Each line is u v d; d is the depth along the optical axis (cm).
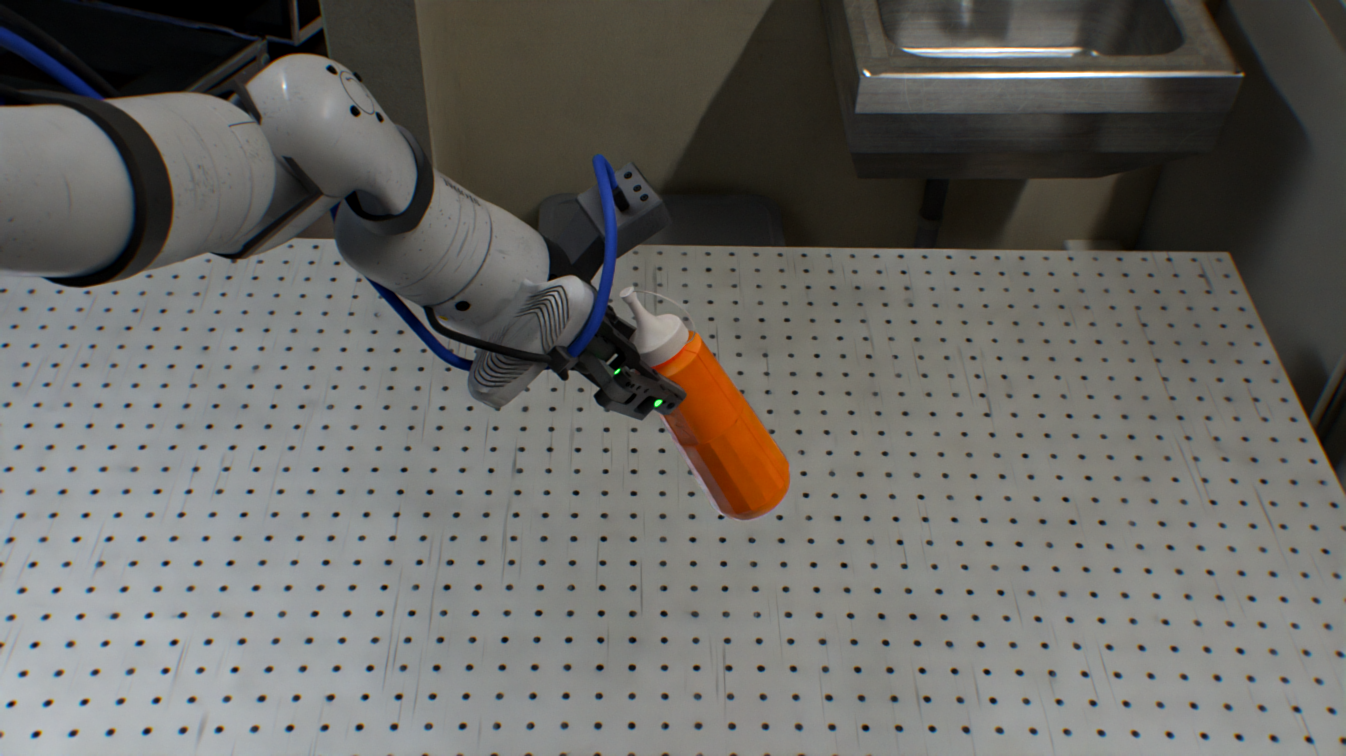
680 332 95.1
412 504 122.8
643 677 111.1
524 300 80.2
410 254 75.3
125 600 114.9
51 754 105.3
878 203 206.9
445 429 129.2
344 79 69.2
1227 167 183.5
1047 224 210.9
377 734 106.9
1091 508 125.2
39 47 272.9
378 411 130.6
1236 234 180.8
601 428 130.0
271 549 118.9
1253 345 141.2
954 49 176.5
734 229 197.5
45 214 53.1
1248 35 178.5
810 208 207.1
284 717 107.7
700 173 202.0
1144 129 156.2
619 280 145.0
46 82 263.6
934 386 135.5
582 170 200.8
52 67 62.9
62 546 118.6
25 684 109.4
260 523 120.8
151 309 139.4
